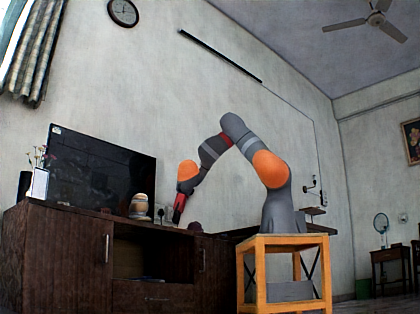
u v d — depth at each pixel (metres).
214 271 1.985
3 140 1.714
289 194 1.918
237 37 3.783
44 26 1.886
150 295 1.631
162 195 2.469
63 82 2.088
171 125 2.705
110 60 2.413
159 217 2.358
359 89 5.118
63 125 2.026
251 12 3.700
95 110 2.227
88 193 1.857
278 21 3.825
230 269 2.085
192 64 3.079
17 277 1.255
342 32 3.931
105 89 2.325
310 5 3.547
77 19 2.266
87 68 2.250
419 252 3.765
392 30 3.332
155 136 2.558
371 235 4.565
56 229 1.378
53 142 1.770
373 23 3.200
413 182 4.306
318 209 3.793
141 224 1.708
